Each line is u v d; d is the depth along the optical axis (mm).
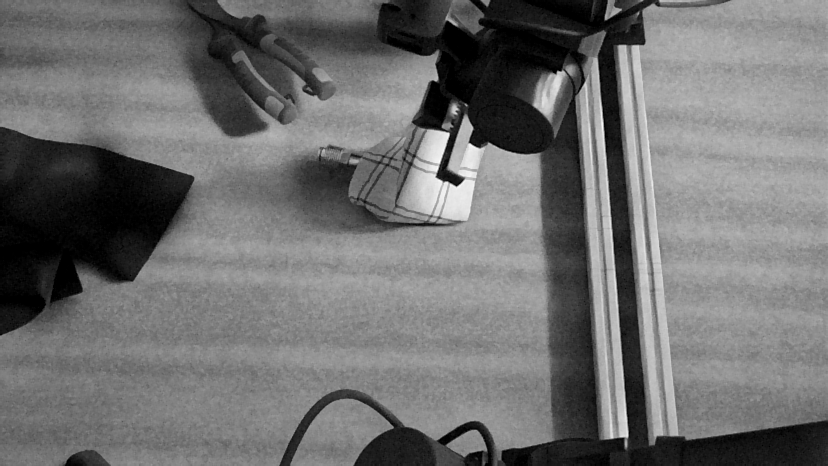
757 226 1193
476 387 1108
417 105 1255
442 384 1109
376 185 1183
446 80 1023
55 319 1133
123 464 1068
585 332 1136
